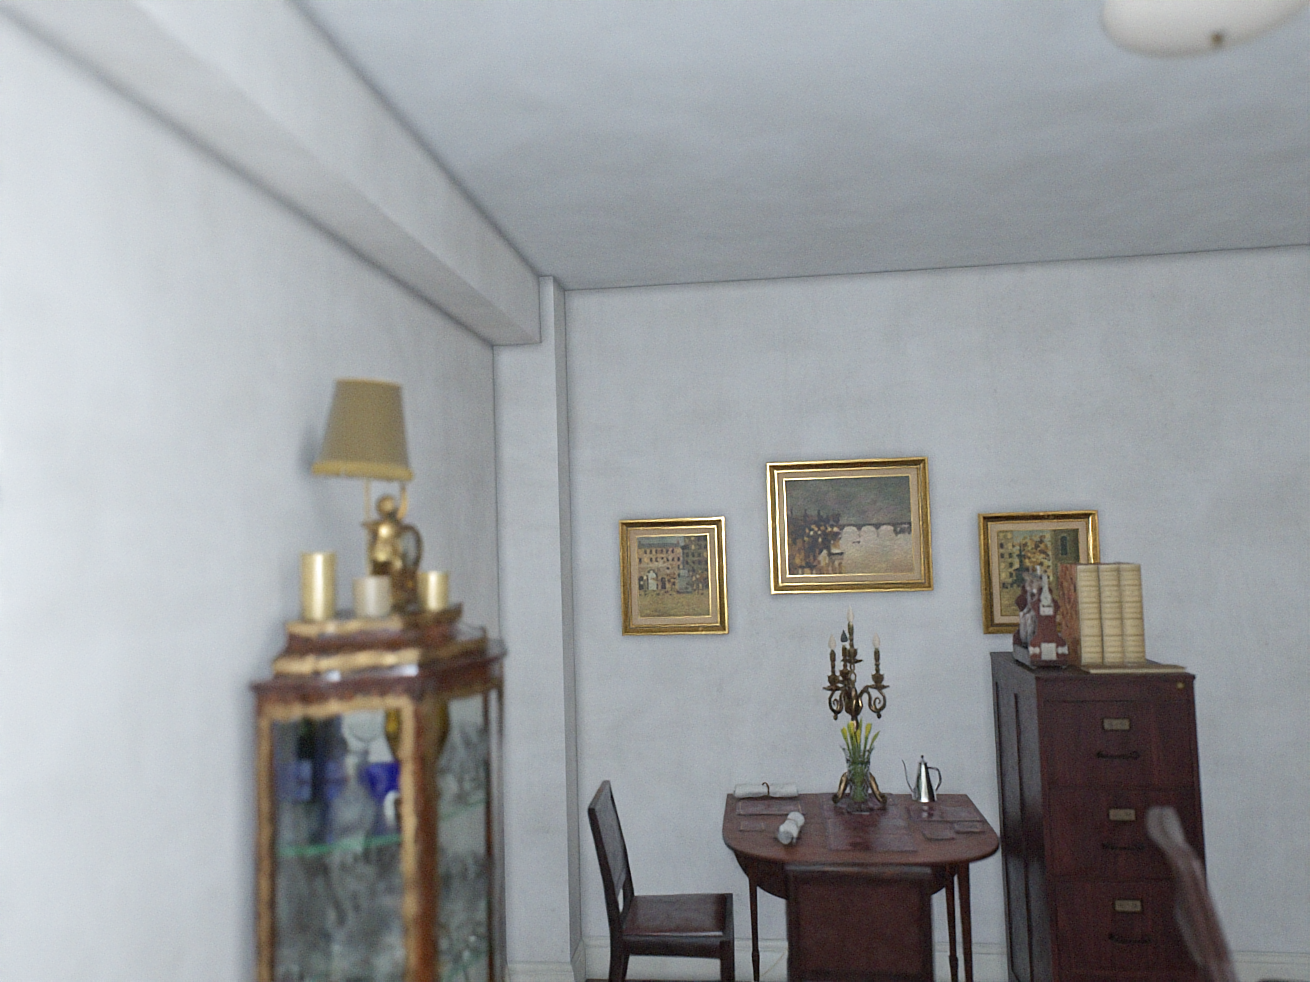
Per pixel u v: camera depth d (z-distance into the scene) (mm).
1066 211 3519
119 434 1732
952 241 3834
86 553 1640
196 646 1939
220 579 2030
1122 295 4151
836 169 3027
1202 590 4073
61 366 1599
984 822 3693
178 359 1913
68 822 1583
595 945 4264
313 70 2081
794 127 2704
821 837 3562
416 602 2468
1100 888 3400
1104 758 3414
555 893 4048
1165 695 3399
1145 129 2815
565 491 4256
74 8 1511
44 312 1567
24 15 1529
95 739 1648
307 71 2053
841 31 2198
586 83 2405
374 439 2352
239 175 2166
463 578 3641
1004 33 2236
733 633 4266
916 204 3381
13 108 1524
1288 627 4034
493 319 3661
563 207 3294
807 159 2938
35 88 1572
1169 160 3064
